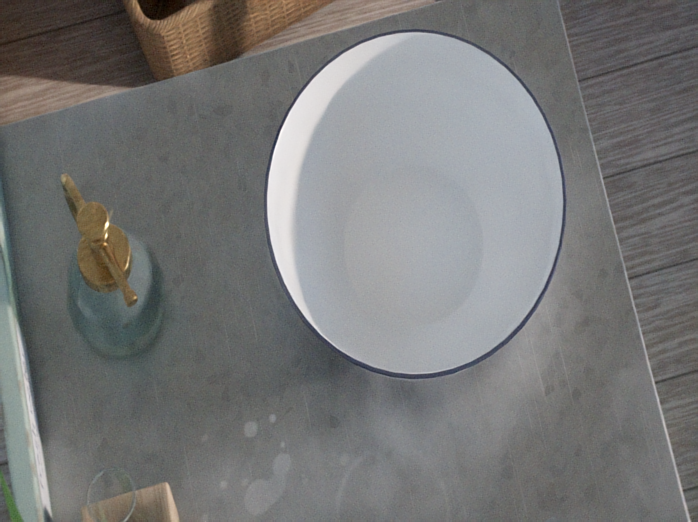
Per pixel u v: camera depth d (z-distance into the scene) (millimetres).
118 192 1451
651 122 2305
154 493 1318
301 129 1407
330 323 1390
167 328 1418
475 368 1402
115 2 2372
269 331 1415
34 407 1385
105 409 1401
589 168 1446
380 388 1400
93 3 2372
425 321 1412
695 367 2215
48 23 2366
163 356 1412
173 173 1454
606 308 1413
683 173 2285
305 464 1385
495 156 1428
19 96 2338
